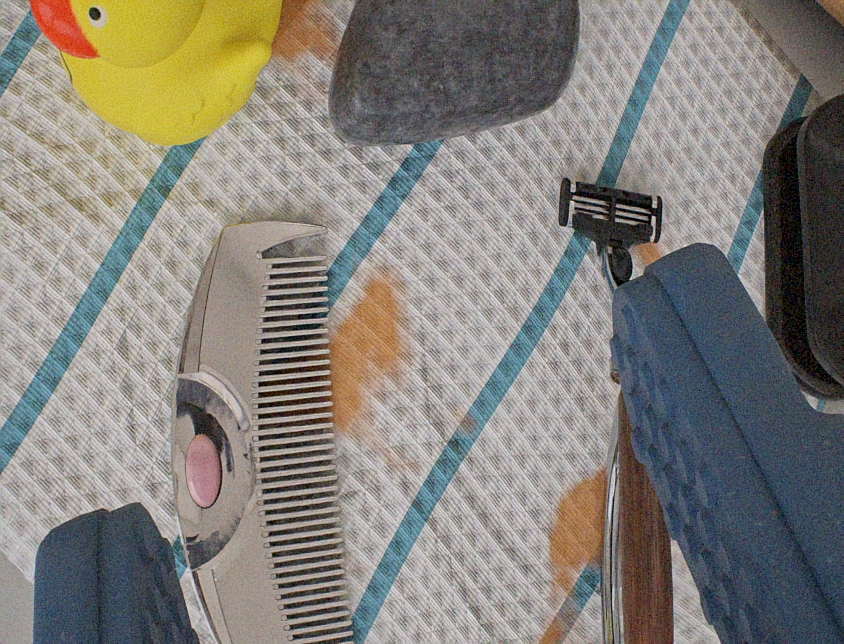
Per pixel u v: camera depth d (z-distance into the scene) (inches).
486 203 14.59
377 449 13.84
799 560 2.93
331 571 13.35
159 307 13.11
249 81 12.15
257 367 13.25
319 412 13.49
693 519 3.54
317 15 14.06
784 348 15.49
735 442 3.24
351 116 13.08
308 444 13.56
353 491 13.69
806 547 2.91
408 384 14.04
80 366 12.72
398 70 13.04
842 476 3.03
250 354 13.24
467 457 14.21
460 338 14.32
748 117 16.05
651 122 15.51
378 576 13.69
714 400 3.37
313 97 13.95
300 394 13.41
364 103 12.98
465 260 14.43
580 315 14.90
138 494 12.80
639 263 15.27
